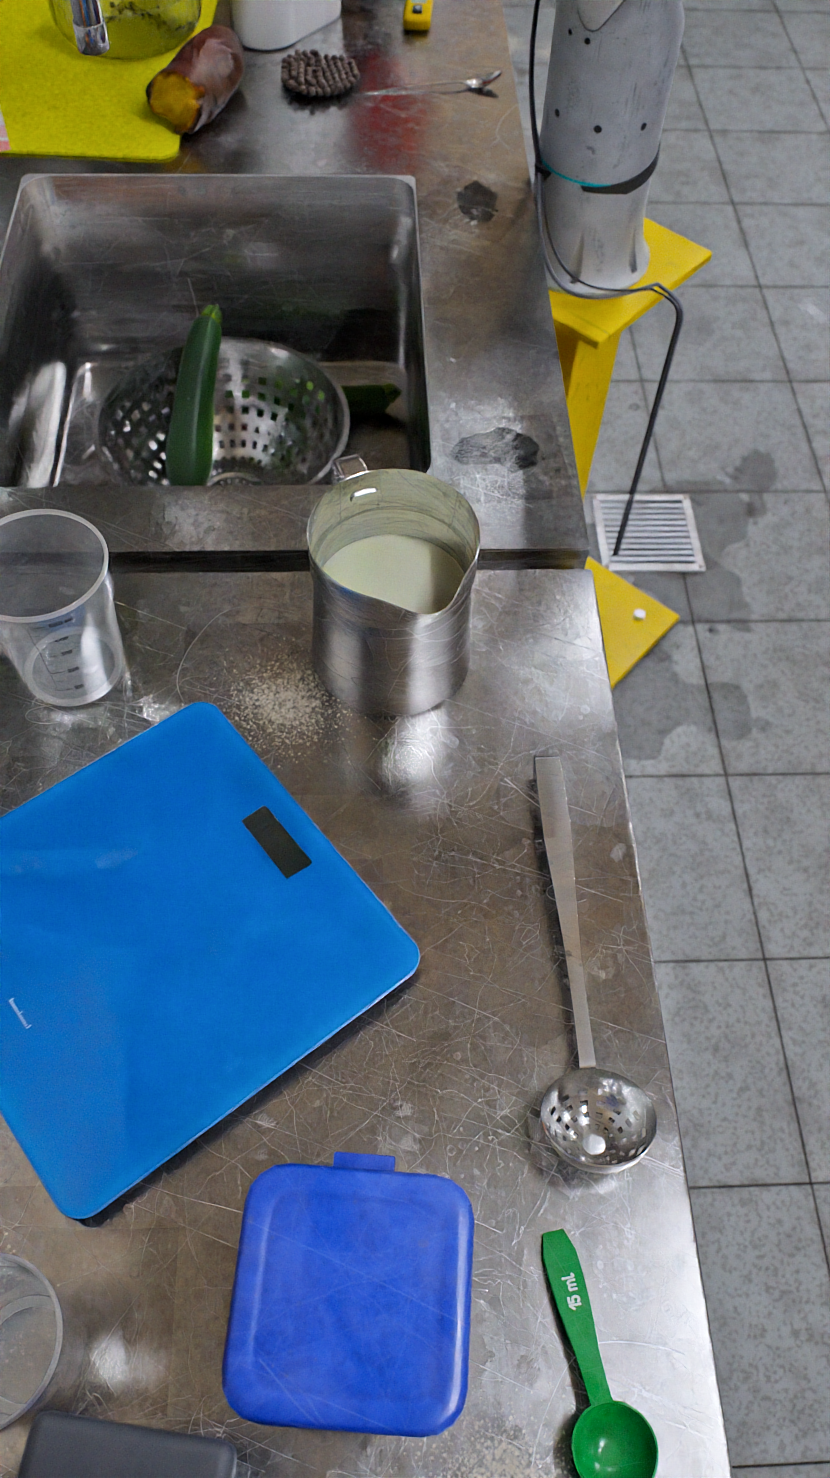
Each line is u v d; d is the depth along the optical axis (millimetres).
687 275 1277
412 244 1187
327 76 1231
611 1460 561
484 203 1128
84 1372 576
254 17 1242
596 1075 653
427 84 1236
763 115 2747
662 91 1089
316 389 1198
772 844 1674
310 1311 463
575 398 1394
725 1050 1506
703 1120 1456
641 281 1260
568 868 717
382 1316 463
